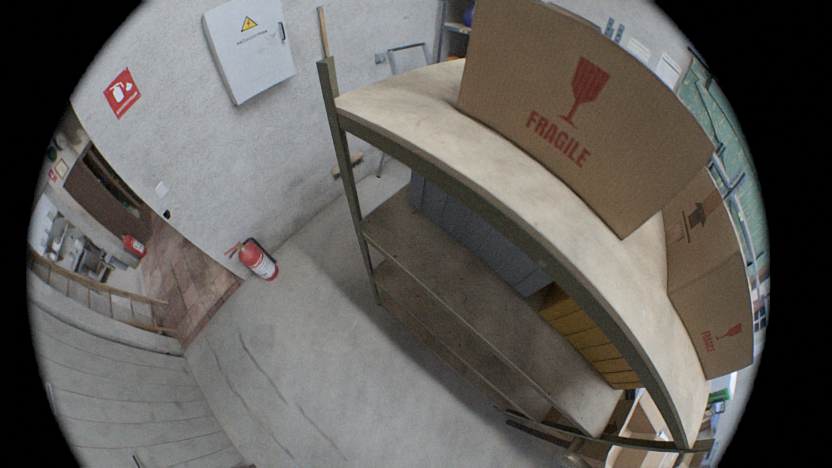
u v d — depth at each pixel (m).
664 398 0.164
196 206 0.978
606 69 0.110
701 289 0.135
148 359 0.948
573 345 0.605
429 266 0.706
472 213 0.592
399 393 1.469
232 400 1.368
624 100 0.121
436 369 1.533
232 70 0.557
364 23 0.845
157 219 2.038
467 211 0.601
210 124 0.739
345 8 0.680
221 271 1.770
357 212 0.714
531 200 0.263
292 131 1.193
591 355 0.555
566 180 0.277
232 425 1.285
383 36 1.012
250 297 1.691
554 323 0.617
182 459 0.644
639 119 0.120
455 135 0.306
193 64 0.419
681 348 0.177
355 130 0.361
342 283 1.754
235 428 1.279
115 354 0.616
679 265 0.197
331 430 1.351
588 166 0.230
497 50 0.200
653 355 0.181
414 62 1.383
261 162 1.179
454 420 1.394
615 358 0.461
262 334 1.586
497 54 0.205
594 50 0.103
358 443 1.323
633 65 0.075
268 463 1.197
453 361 1.424
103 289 0.790
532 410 0.910
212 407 1.318
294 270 1.786
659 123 0.097
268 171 1.271
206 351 1.495
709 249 0.115
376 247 0.758
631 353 0.213
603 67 0.112
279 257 1.827
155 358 1.036
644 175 0.159
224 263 1.434
